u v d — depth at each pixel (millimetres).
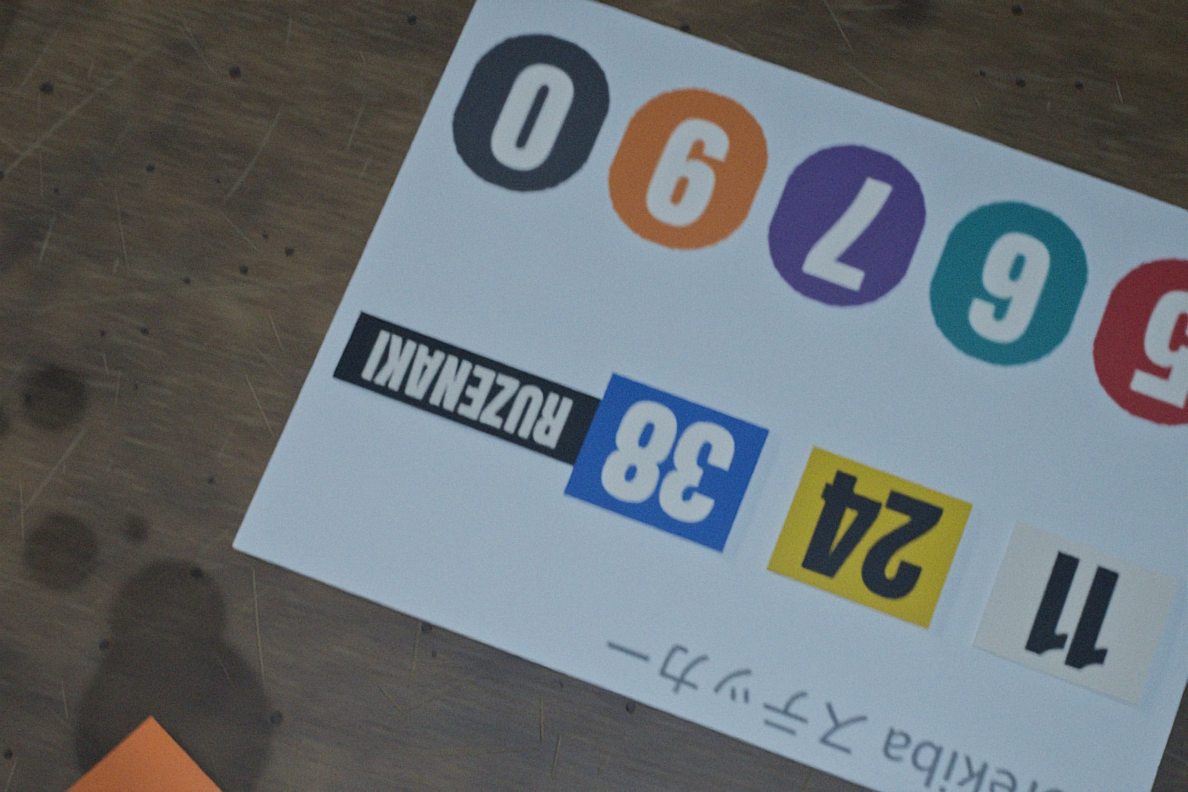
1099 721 319
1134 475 328
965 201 338
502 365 330
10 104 341
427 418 329
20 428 328
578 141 340
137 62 343
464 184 338
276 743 317
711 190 338
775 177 339
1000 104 343
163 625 321
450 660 321
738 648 321
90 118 341
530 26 344
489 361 330
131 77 343
